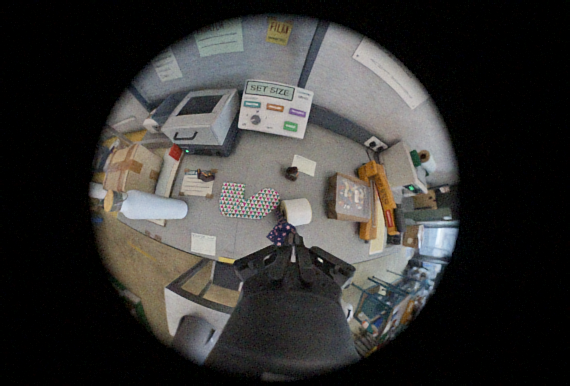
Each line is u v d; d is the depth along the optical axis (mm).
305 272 71
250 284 68
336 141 485
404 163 344
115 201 80
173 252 946
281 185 395
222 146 304
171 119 200
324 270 93
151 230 281
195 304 274
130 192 119
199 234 319
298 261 92
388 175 456
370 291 922
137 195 131
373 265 1300
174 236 300
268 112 274
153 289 732
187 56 141
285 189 394
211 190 353
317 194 410
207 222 333
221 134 271
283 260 91
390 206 281
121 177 155
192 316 248
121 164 160
